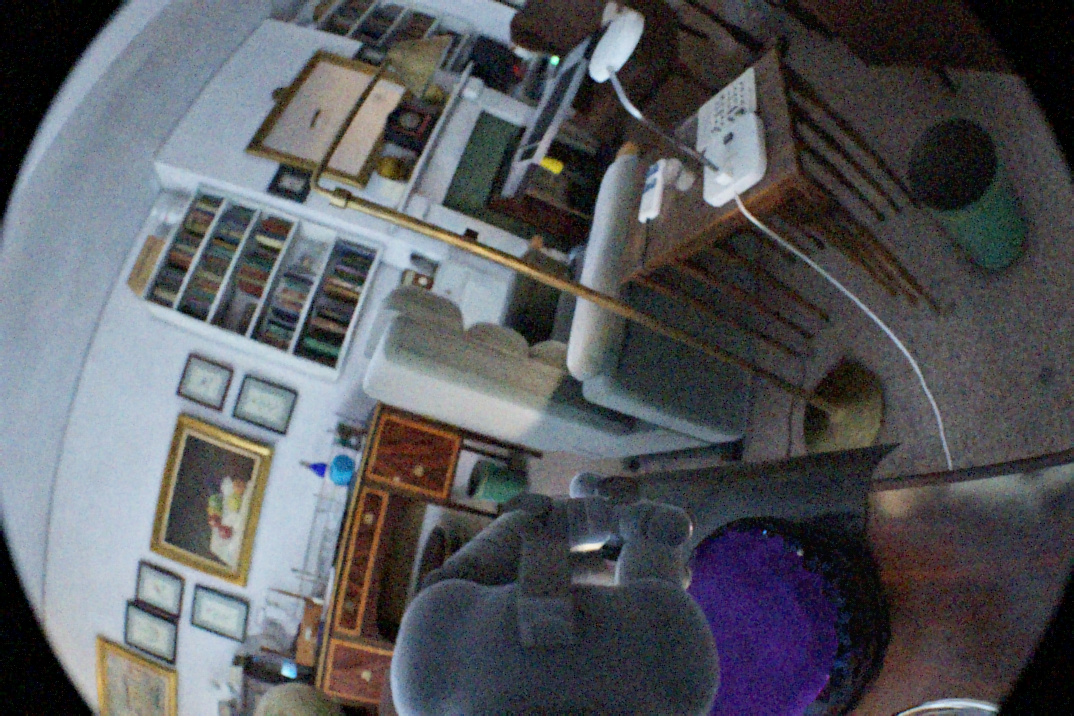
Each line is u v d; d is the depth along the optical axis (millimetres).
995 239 676
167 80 1907
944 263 915
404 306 1138
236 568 2352
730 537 340
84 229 1730
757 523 325
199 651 2126
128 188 2062
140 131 1906
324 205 2686
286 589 2482
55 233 1452
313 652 2261
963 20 477
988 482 219
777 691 242
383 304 1146
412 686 130
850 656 218
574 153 3264
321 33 2858
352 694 2040
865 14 700
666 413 1213
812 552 273
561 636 127
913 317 985
